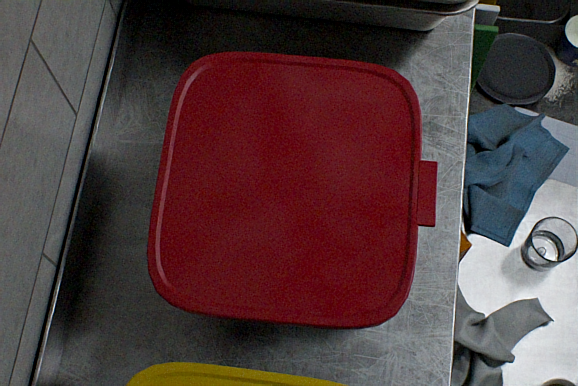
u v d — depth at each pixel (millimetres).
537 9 1851
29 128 463
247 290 472
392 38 644
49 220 515
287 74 521
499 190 1466
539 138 1499
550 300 1413
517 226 1452
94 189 584
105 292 572
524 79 1556
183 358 556
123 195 598
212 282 473
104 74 593
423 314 566
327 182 495
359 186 494
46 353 524
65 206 543
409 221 485
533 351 1382
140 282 575
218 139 505
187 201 491
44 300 524
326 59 523
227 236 483
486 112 1521
